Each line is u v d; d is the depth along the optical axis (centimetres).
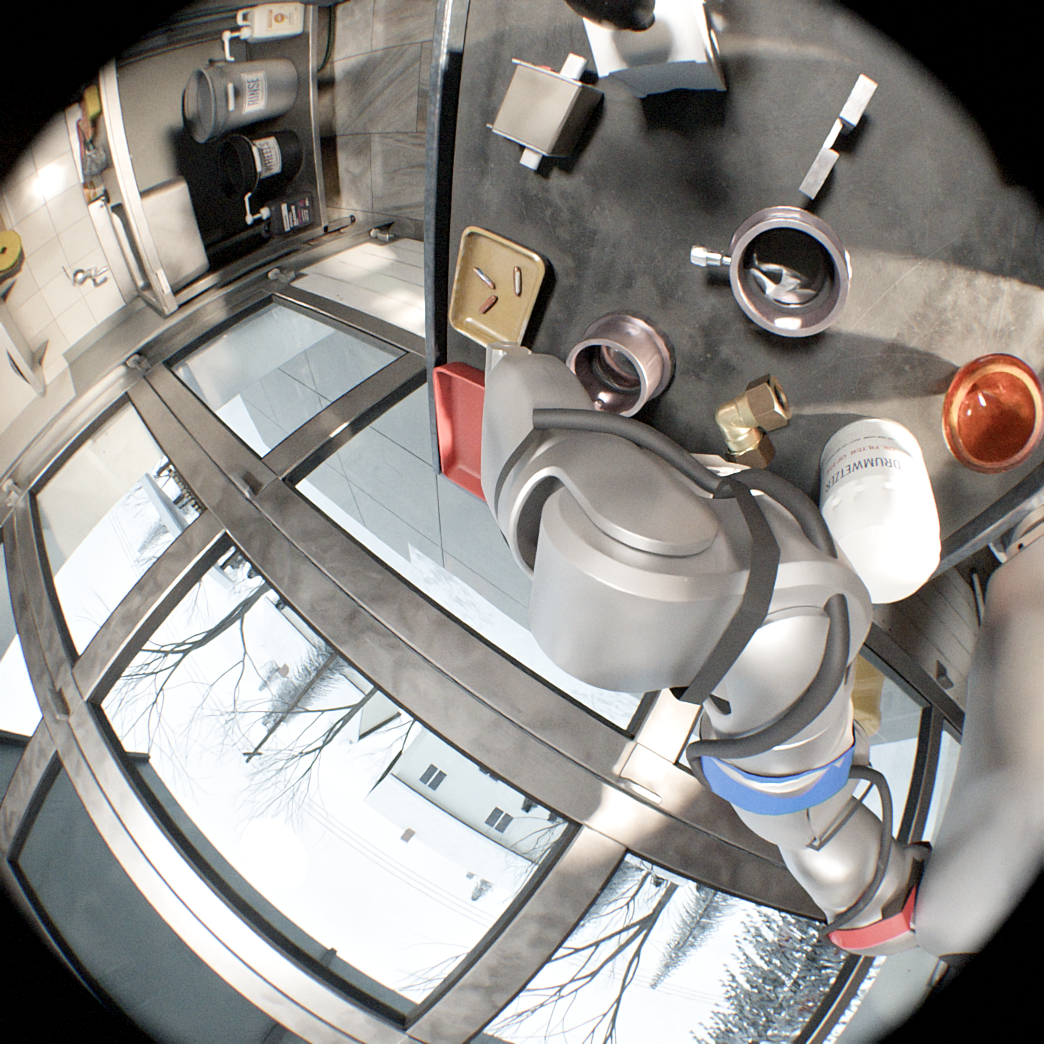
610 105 12.5
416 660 46.0
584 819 38.4
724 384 22.7
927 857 9.7
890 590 14.3
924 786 39.2
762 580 7.4
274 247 100.3
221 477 55.0
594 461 10.4
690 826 41.0
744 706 9.0
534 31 9.6
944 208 6.0
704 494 15.5
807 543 7.9
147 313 92.1
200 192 82.7
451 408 40.7
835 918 10.7
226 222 103.5
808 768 9.9
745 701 8.9
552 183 18.4
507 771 40.6
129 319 90.4
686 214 15.9
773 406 18.6
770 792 10.4
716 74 7.2
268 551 50.0
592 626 8.7
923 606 61.9
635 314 22.5
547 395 13.8
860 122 5.9
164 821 28.7
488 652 47.8
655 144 13.4
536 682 46.6
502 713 44.5
